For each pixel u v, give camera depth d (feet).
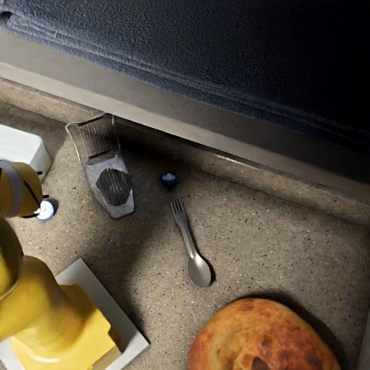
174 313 2.601
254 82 1.162
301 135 1.182
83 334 2.278
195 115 1.211
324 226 2.830
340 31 1.249
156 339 2.539
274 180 2.772
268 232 2.815
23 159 3.035
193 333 2.552
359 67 1.184
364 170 1.136
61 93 1.301
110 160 3.028
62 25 1.250
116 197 2.900
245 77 1.169
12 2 1.254
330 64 1.191
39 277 1.743
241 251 2.762
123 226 2.836
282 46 1.221
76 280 2.658
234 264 2.726
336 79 1.166
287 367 2.387
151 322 2.580
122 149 3.081
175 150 2.915
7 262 1.126
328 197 2.705
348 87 1.154
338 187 1.173
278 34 1.244
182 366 2.477
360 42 1.226
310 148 1.164
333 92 1.147
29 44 1.323
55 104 3.007
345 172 1.133
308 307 2.613
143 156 3.056
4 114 3.211
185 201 2.909
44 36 1.292
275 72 1.176
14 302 1.687
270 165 1.206
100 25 1.251
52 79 1.267
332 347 2.516
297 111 1.155
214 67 1.184
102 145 3.096
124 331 2.531
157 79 1.243
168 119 1.211
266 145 1.169
